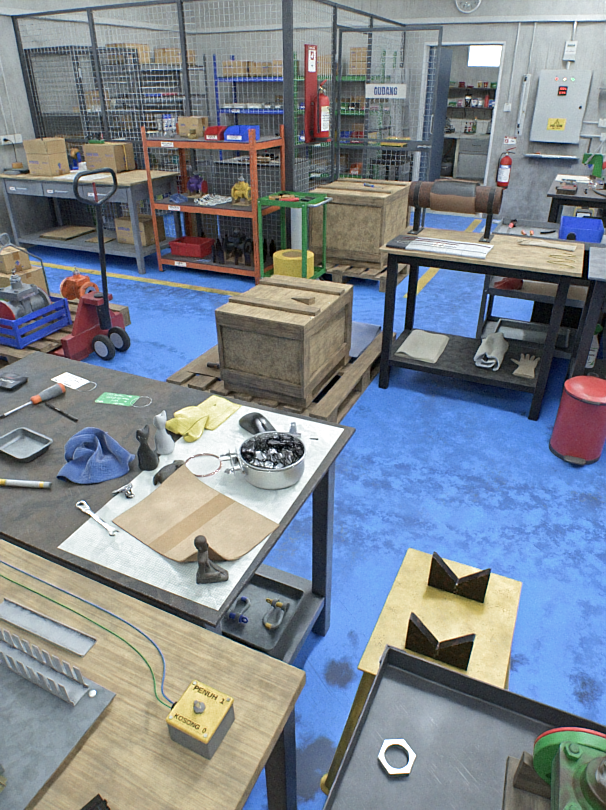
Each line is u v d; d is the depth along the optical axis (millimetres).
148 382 1740
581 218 3368
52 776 688
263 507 1230
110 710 766
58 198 6229
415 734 787
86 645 855
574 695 1669
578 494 2499
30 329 3556
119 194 5039
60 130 6319
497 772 740
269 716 761
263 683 804
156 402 1632
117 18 6678
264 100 8070
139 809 657
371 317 4371
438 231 3264
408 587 1388
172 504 1233
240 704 776
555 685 1699
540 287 3541
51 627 883
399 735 786
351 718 1294
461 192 2991
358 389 3281
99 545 1128
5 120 5656
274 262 4748
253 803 1419
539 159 6940
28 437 1462
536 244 2977
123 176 5267
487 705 824
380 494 2508
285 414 1572
